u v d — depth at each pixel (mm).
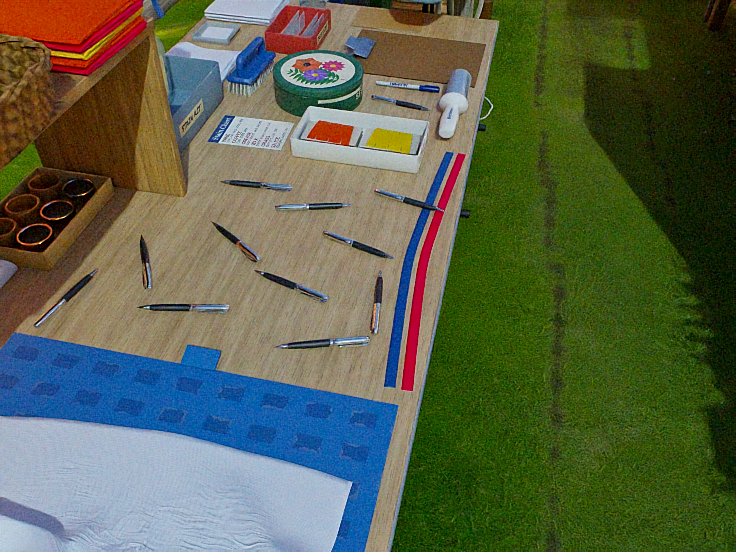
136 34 956
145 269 1062
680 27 3661
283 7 1830
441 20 1804
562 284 2179
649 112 2990
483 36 1737
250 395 900
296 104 1409
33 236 1107
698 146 2796
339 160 1300
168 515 775
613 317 2077
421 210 1204
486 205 2475
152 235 1139
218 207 1198
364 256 1112
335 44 1685
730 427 1793
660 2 3891
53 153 1211
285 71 1440
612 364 1942
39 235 1111
